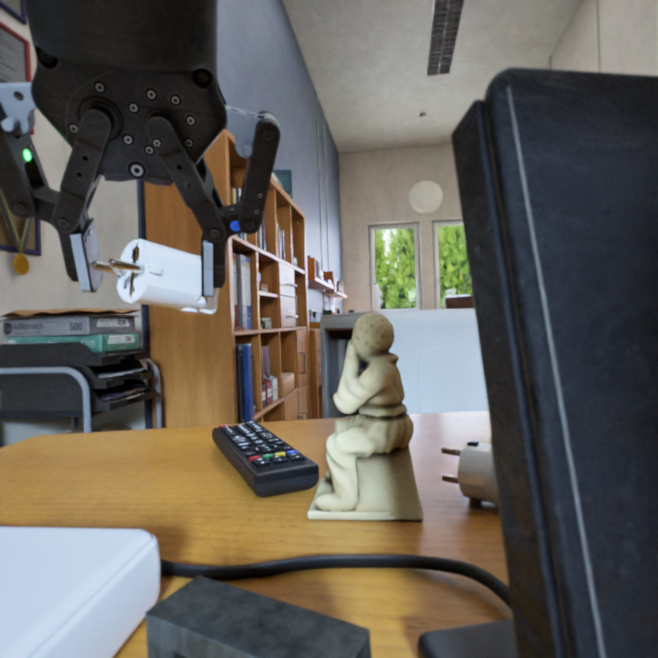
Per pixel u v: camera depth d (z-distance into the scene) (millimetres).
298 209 2987
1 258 1506
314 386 3227
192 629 121
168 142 212
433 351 1264
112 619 148
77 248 245
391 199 8031
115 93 205
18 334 1372
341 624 121
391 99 6237
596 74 104
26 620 127
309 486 300
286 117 4275
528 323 88
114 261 241
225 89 2733
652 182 100
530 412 89
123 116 211
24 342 1365
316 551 223
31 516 277
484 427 463
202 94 210
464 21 4647
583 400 86
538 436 86
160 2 171
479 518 254
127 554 166
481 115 102
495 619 169
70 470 365
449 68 3995
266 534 243
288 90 4393
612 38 3828
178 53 184
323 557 207
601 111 102
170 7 174
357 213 8123
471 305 7209
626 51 3607
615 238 95
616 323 91
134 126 214
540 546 84
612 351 89
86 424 1290
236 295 1930
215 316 1740
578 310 90
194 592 137
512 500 93
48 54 194
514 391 91
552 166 97
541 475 86
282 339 2831
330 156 7141
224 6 2760
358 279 8134
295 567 204
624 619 79
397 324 1234
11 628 124
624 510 83
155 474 348
